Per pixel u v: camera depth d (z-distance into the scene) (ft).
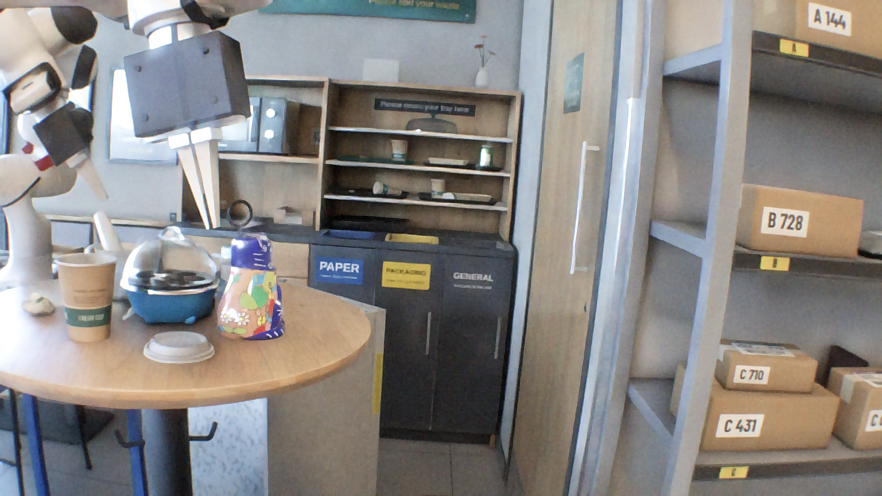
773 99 4.387
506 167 10.779
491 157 10.339
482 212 11.202
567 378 5.791
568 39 6.732
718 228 3.056
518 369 8.619
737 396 3.403
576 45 6.314
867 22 3.010
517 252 9.716
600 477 4.706
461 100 10.908
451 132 10.993
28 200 4.667
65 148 2.992
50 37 3.031
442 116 10.952
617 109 4.754
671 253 4.569
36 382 2.235
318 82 9.904
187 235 9.428
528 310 8.299
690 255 4.571
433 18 10.703
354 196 10.255
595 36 5.520
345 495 6.737
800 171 4.469
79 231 11.150
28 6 2.104
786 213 3.169
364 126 10.980
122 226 11.161
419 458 9.532
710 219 3.129
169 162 11.078
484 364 9.717
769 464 3.248
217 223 1.916
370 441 6.915
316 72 10.906
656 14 4.179
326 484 6.491
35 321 2.917
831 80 3.295
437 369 9.731
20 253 4.728
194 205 10.532
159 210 11.278
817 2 3.004
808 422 3.400
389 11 10.685
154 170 11.165
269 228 9.921
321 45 10.833
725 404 3.383
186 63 1.767
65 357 2.504
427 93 10.876
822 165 4.460
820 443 3.420
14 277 4.733
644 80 4.298
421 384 9.769
